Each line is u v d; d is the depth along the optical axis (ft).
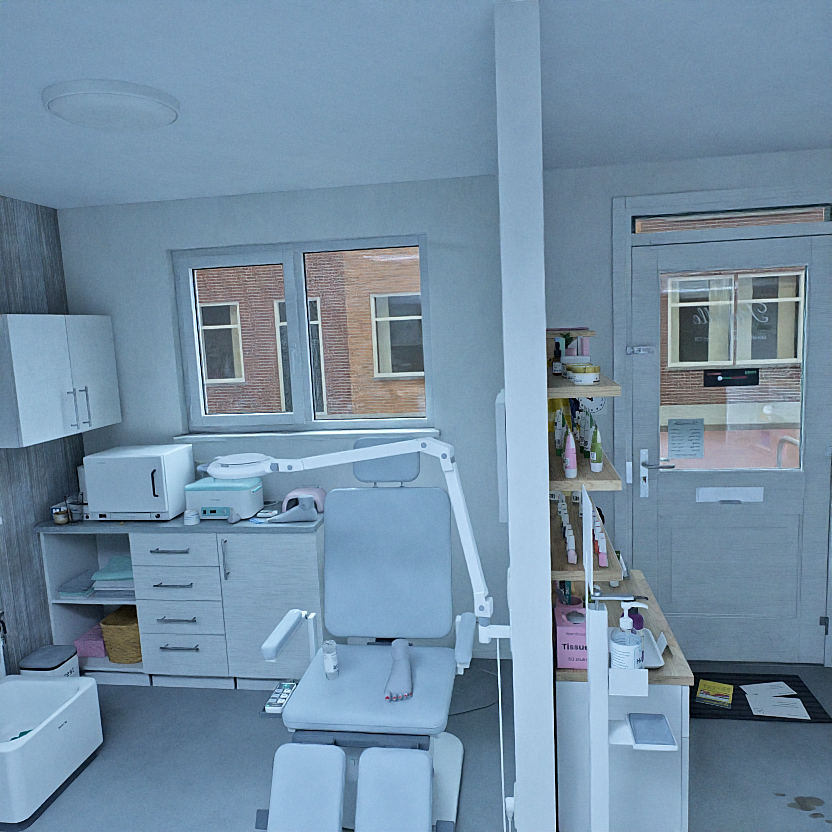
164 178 10.028
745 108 7.883
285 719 7.302
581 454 6.870
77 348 10.983
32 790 8.283
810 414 10.623
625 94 7.180
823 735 9.358
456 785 8.476
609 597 5.292
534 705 5.708
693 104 7.638
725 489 10.958
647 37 5.724
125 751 9.734
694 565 11.231
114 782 9.066
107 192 10.806
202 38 5.341
